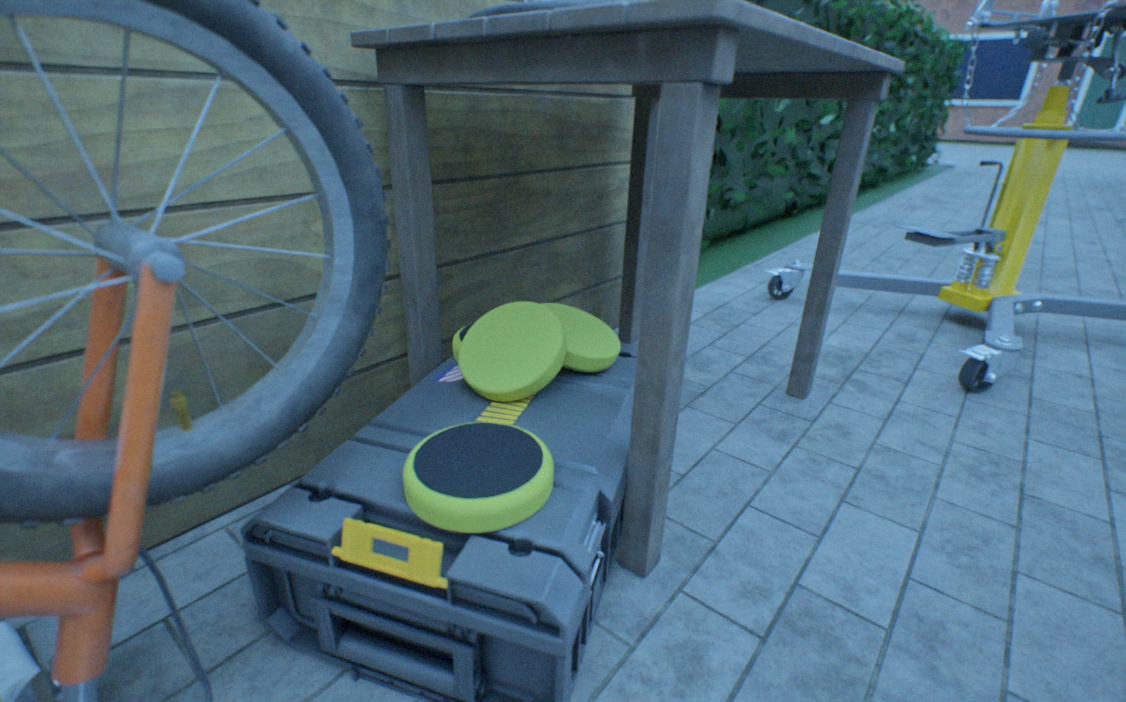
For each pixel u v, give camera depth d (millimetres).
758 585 685
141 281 352
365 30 678
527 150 1042
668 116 493
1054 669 590
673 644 607
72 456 381
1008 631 632
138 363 358
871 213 3268
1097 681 578
